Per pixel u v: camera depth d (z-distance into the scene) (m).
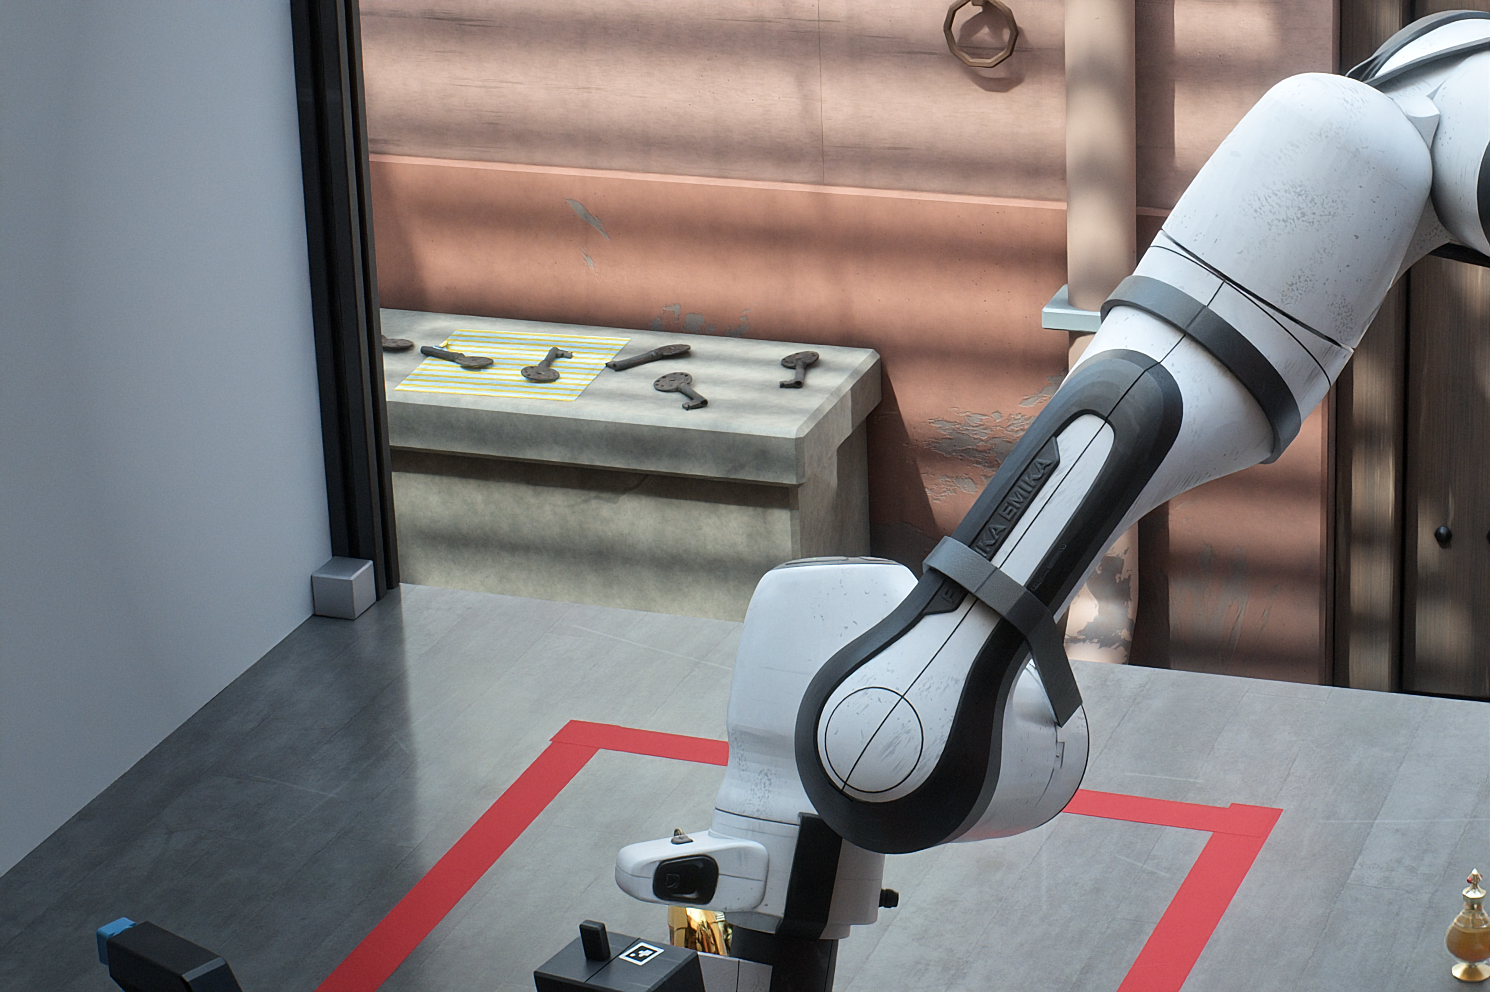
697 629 2.892
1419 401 4.325
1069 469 1.717
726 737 2.705
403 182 4.461
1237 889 2.475
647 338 4.399
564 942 2.404
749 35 4.304
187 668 2.723
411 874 2.494
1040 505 1.715
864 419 4.382
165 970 1.792
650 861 1.793
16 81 2.438
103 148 2.555
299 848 2.530
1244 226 1.750
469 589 4.302
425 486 4.276
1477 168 1.756
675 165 4.376
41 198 2.480
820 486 4.239
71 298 2.527
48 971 2.356
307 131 2.836
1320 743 2.691
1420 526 4.371
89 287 2.550
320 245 2.862
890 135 4.296
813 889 1.797
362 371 2.887
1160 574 4.360
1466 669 4.409
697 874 1.798
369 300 2.893
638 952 1.725
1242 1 4.143
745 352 4.350
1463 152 1.767
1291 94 1.769
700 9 4.310
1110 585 4.287
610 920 2.434
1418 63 1.813
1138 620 4.385
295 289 2.852
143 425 2.637
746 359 4.327
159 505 2.667
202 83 2.686
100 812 2.578
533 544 4.262
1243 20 4.149
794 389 4.229
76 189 2.524
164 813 2.578
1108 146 4.131
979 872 2.501
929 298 4.331
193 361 2.703
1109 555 4.276
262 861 2.510
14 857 2.496
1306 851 2.527
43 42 2.467
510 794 2.613
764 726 1.810
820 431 4.163
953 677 1.702
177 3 2.641
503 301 4.474
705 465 4.141
